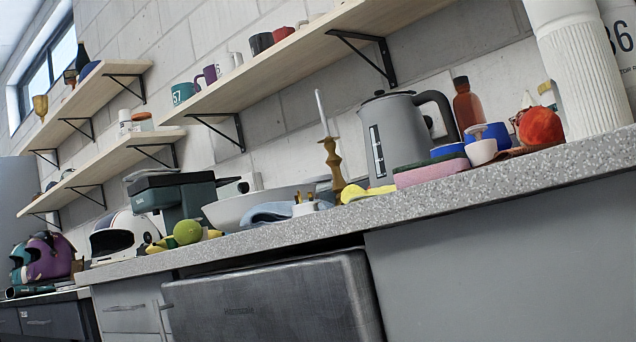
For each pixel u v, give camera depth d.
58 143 3.101
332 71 1.566
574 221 0.570
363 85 1.493
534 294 0.609
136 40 2.366
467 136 0.823
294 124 1.694
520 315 0.624
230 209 1.099
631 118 0.532
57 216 3.303
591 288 0.559
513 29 1.172
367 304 0.771
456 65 1.289
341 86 1.548
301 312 0.835
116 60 2.148
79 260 2.329
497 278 0.643
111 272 1.322
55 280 2.612
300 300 0.835
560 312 0.587
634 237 0.521
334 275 0.779
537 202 0.600
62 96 3.075
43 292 2.327
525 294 0.618
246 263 1.153
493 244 0.644
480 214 0.654
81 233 3.022
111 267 1.318
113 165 2.351
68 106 2.504
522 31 1.160
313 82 1.623
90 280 1.432
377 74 1.456
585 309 0.565
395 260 0.752
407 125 1.116
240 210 1.093
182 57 2.107
